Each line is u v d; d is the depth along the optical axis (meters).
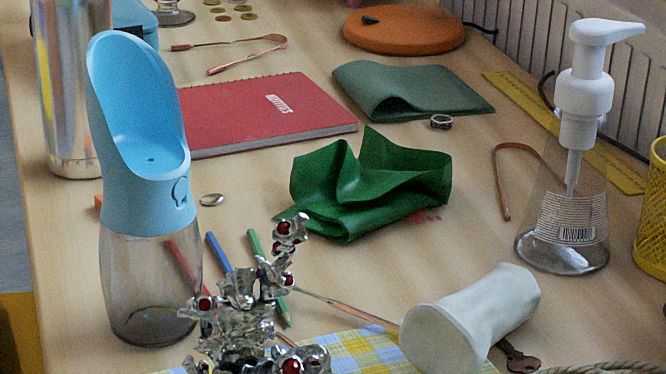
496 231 0.943
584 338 0.805
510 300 0.779
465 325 0.725
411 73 1.242
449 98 1.185
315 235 0.928
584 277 0.881
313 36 1.369
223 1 1.482
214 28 1.385
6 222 2.198
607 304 0.847
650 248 0.919
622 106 1.143
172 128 0.758
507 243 0.925
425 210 0.973
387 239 0.926
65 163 0.997
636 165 1.066
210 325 0.639
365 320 0.818
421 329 0.744
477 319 0.739
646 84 1.097
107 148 0.707
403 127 1.131
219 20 1.408
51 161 1.006
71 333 0.793
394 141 1.100
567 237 0.870
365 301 0.841
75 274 0.864
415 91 1.198
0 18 1.396
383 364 0.768
